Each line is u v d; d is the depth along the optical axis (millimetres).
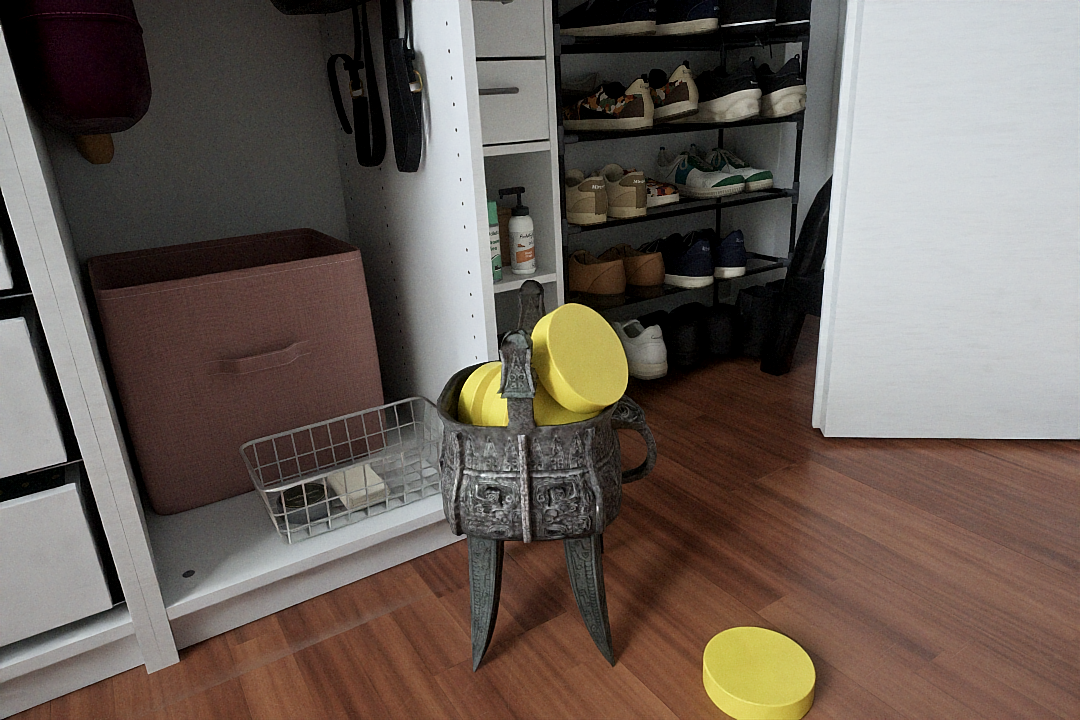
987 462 1246
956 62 1102
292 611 973
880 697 785
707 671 795
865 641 865
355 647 902
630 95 1409
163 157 1231
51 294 722
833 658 842
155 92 1200
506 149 1267
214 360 1039
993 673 808
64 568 799
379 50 1100
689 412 1504
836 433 1336
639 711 785
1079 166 1129
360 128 1190
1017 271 1195
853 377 1294
